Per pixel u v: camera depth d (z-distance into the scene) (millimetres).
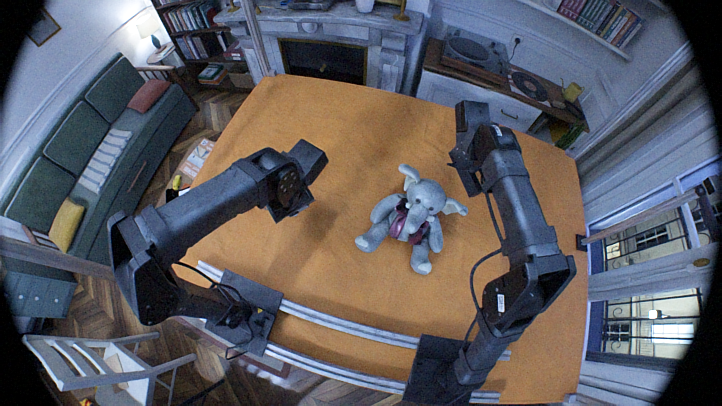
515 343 525
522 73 1311
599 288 844
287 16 1018
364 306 590
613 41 744
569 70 1194
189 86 2329
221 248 647
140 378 691
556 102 1160
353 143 810
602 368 622
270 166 329
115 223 178
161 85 1563
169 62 2177
